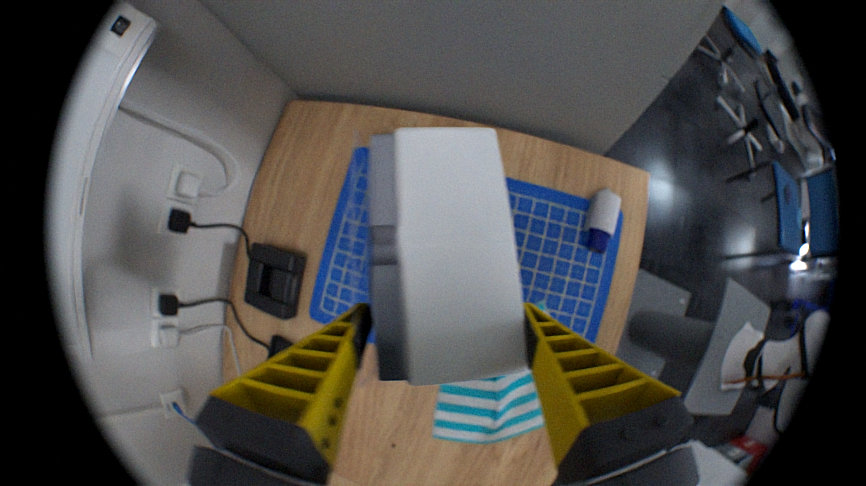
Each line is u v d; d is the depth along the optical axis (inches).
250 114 17.76
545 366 3.20
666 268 41.62
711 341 17.00
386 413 16.47
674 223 42.33
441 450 15.64
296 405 2.44
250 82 16.50
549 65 11.76
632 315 40.98
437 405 16.14
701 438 32.27
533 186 17.22
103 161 6.04
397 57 14.35
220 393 2.13
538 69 12.34
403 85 17.31
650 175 44.14
